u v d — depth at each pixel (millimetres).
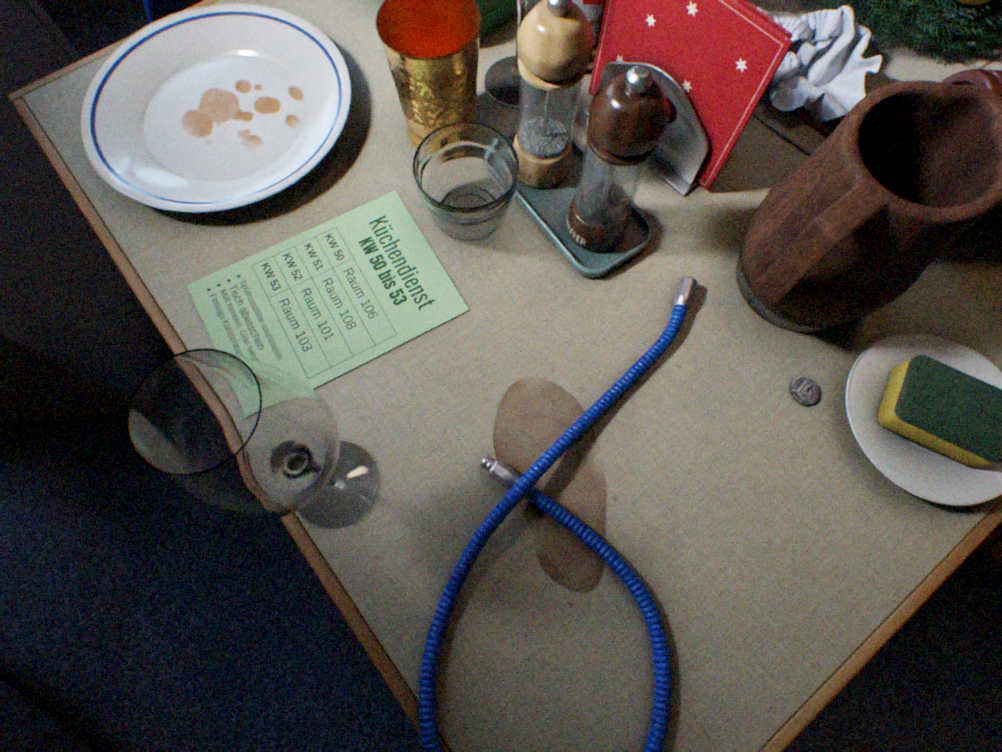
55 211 989
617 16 496
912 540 449
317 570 435
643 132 385
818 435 476
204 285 512
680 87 487
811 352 501
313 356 491
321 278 516
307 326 500
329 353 492
